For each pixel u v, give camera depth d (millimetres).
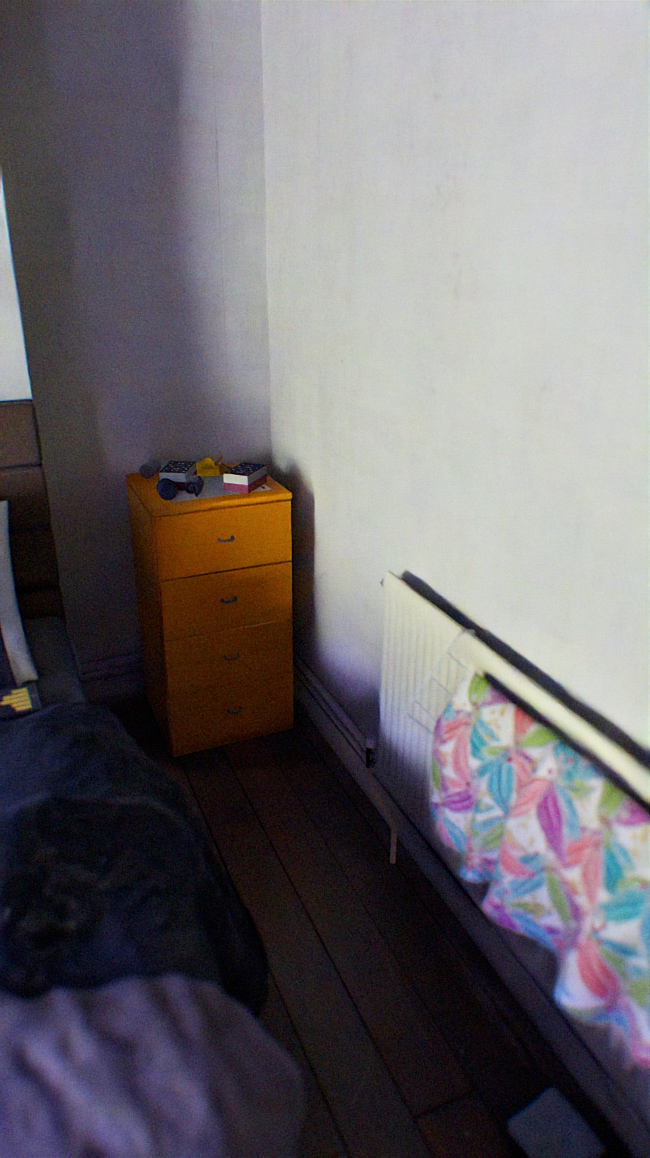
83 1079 843
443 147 1495
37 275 2204
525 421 1394
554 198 1241
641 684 1230
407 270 1685
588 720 1361
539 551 1415
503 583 1534
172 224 2296
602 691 1316
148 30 2096
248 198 2354
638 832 1105
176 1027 907
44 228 2168
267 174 2335
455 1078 1536
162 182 2245
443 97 1470
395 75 1610
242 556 2309
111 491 2515
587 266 1198
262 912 1911
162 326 2391
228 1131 811
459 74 1415
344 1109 1480
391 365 1815
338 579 2311
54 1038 878
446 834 1479
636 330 1129
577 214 1201
